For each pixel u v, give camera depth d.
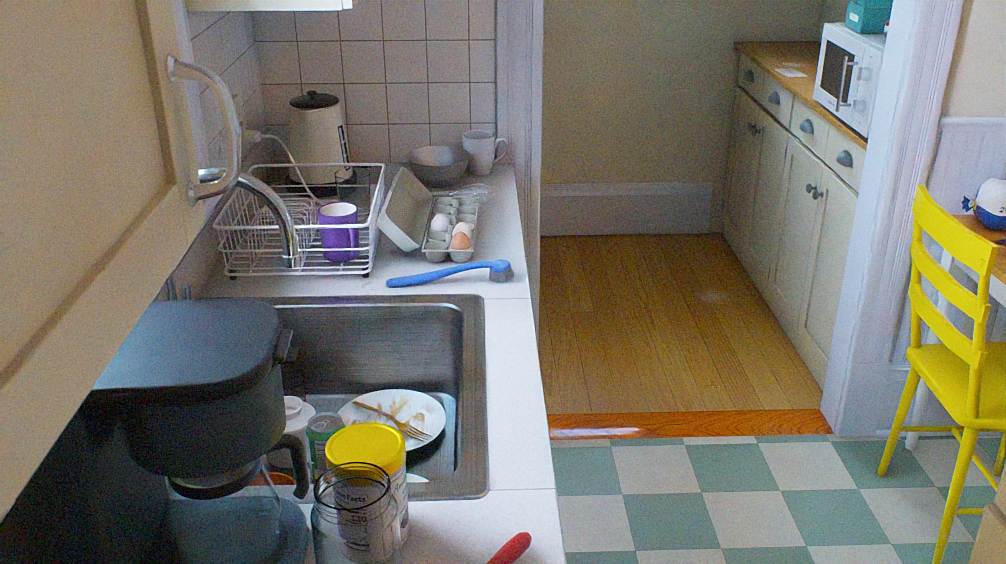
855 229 2.688
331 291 1.749
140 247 0.616
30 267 0.480
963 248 2.039
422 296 1.722
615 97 4.037
